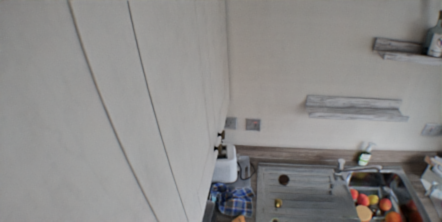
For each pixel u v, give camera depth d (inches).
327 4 31.05
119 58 7.80
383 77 35.64
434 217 31.40
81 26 5.69
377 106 38.84
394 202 41.74
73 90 5.81
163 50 11.80
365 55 34.25
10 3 3.51
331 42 34.48
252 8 34.04
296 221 37.57
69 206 5.59
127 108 8.57
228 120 48.22
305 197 41.82
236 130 49.94
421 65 32.27
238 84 42.97
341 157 47.93
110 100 7.43
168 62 12.62
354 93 38.92
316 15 32.49
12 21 3.65
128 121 8.68
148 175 10.55
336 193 41.52
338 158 48.28
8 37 3.62
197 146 20.82
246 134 50.09
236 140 51.74
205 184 24.36
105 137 7.42
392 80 35.49
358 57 34.78
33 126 4.48
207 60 22.96
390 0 27.93
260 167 49.80
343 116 37.48
